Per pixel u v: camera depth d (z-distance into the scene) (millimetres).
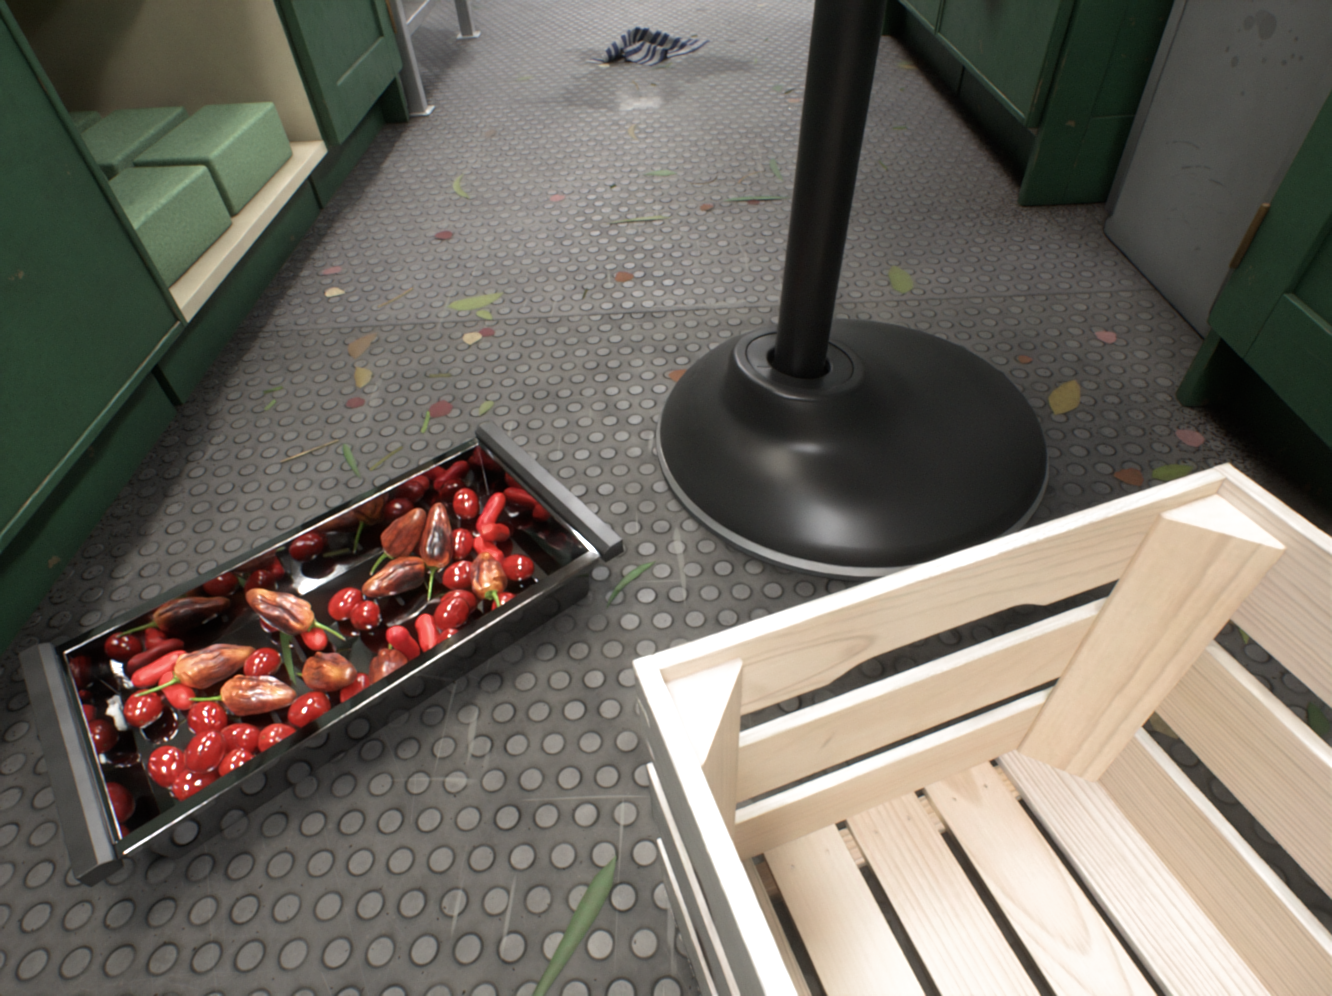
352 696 554
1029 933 465
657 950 484
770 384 694
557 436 852
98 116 1131
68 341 671
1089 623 437
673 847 365
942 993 445
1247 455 784
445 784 568
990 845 503
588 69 1847
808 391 691
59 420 658
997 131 1398
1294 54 764
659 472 802
